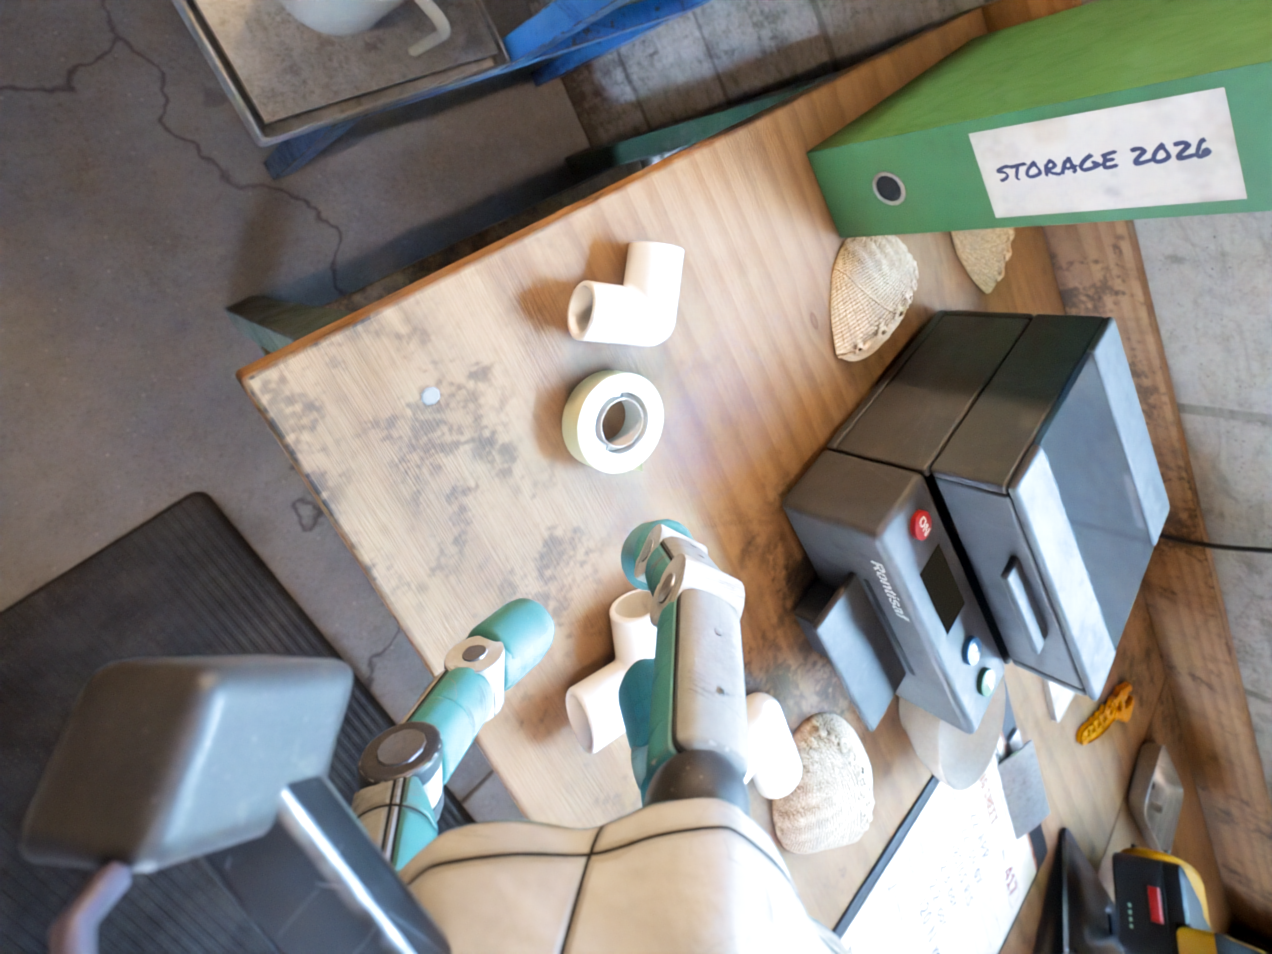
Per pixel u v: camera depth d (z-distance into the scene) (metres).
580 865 0.104
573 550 0.378
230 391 0.991
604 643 0.388
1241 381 0.714
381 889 0.087
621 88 1.230
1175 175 0.350
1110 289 0.741
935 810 0.577
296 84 0.610
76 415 0.885
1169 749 0.939
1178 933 0.612
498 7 1.281
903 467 0.454
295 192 1.055
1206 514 0.812
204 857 0.080
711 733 0.128
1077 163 0.380
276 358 0.296
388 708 1.105
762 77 0.981
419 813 0.147
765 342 0.481
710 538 0.441
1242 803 0.951
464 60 0.709
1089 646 0.447
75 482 0.882
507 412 0.358
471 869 0.101
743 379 0.466
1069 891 0.687
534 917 0.097
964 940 0.596
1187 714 0.946
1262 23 0.351
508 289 0.361
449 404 0.339
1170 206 0.359
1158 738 0.915
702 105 1.098
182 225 0.964
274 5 0.602
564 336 0.381
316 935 0.083
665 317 0.387
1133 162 0.360
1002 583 0.451
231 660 0.085
